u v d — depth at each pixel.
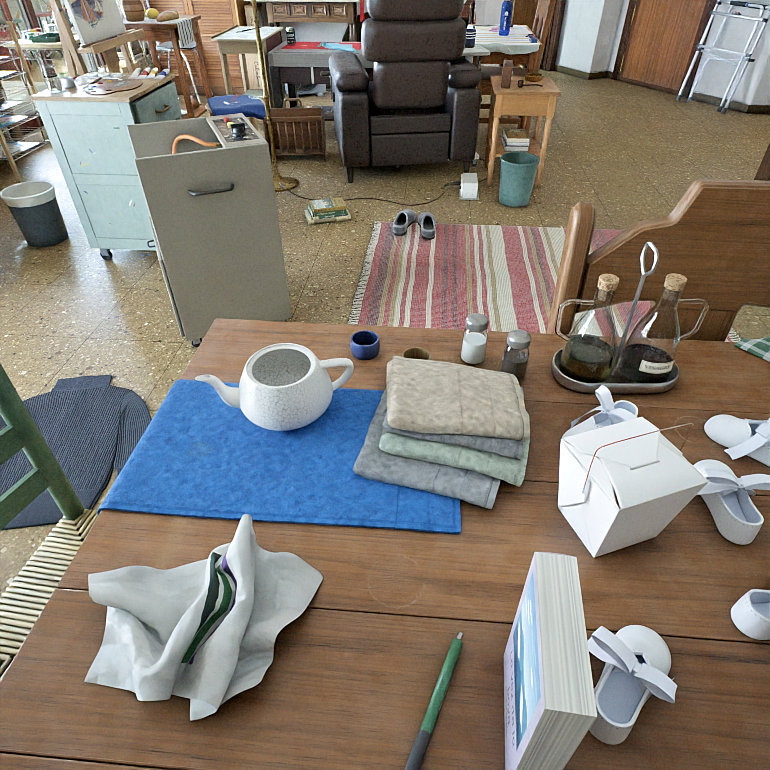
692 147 4.159
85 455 1.720
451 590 0.575
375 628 0.544
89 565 0.598
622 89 5.652
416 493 0.668
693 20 5.099
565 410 0.790
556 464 0.710
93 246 2.660
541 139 4.318
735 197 0.810
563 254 0.901
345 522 0.635
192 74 5.346
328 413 0.778
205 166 1.770
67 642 0.533
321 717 0.483
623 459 0.558
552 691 0.336
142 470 0.696
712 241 0.848
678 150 4.103
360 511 0.647
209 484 0.679
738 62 4.861
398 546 0.616
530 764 0.393
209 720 0.481
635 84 5.832
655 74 5.586
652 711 0.486
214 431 0.751
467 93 3.317
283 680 0.506
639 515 0.550
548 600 0.381
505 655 0.511
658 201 3.339
